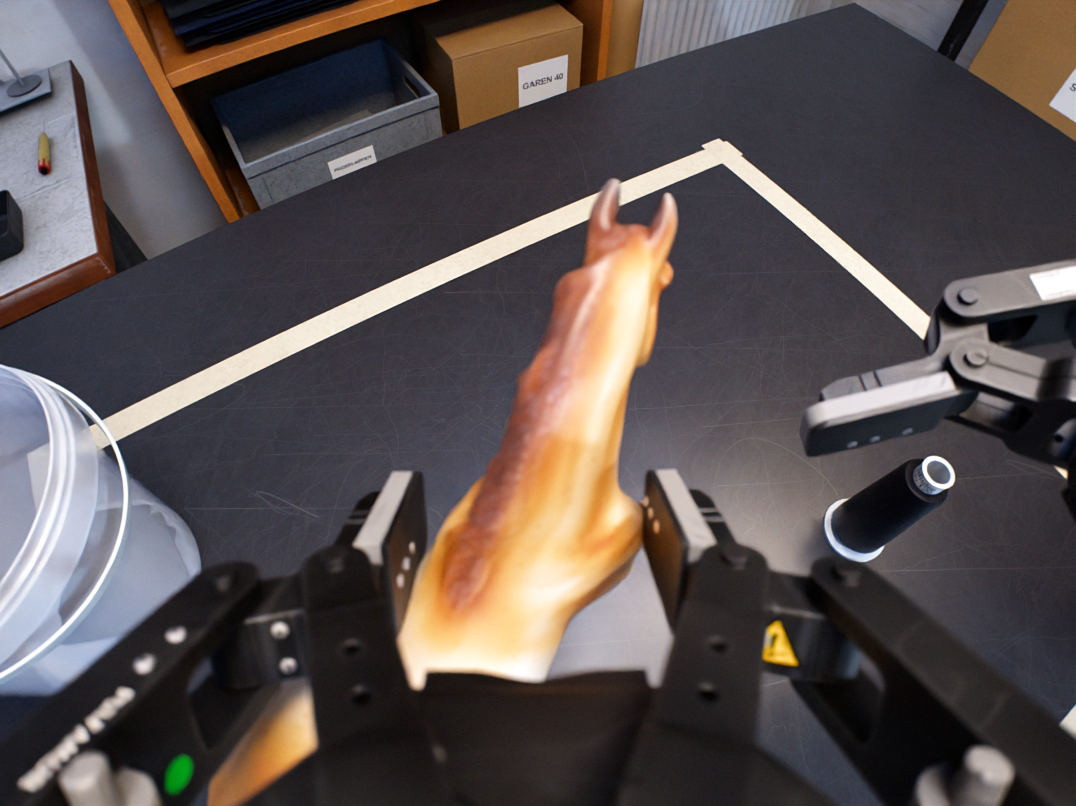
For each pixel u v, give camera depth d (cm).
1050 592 43.8
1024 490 48.5
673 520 11.7
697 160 70.7
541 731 6.7
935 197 68.1
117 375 55.3
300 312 59.0
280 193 102.4
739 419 52.5
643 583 45.2
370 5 85.0
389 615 8.0
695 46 150.9
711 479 49.6
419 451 51.1
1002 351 13.4
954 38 106.4
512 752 6.4
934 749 6.8
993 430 14.6
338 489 49.3
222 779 11.5
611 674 7.8
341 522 47.8
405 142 108.7
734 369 55.2
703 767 5.3
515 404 11.4
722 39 153.6
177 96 82.4
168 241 126.7
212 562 46.0
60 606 42.8
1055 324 14.4
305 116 118.9
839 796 37.3
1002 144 74.3
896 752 7.5
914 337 57.1
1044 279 13.8
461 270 61.5
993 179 70.3
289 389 54.3
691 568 10.7
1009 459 50.1
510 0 112.9
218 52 79.3
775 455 50.6
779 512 48.0
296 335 57.5
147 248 125.0
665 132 73.6
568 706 7.1
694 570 10.6
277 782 6.0
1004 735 6.1
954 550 45.9
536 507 11.5
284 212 66.6
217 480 49.7
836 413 14.3
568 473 11.5
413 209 66.4
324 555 10.0
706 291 60.0
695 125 74.5
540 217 65.5
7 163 74.2
